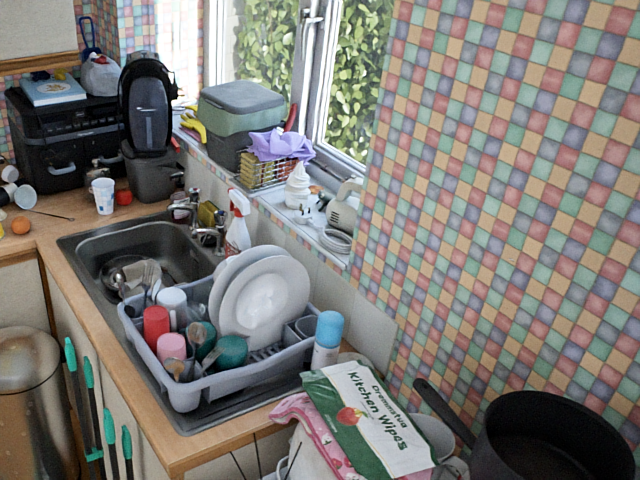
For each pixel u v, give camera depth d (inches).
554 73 37.36
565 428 38.52
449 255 48.91
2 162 92.20
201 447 53.58
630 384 38.57
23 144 86.24
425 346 54.36
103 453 77.81
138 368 61.14
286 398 52.44
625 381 38.80
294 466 48.16
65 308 79.06
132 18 85.12
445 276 49.92
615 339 38.62
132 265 80.73
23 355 75.64
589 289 39.23
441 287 50.65
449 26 43.02
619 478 34.88
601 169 36.46
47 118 83.52
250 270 56.66
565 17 35.87
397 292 55.66
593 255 38.37
